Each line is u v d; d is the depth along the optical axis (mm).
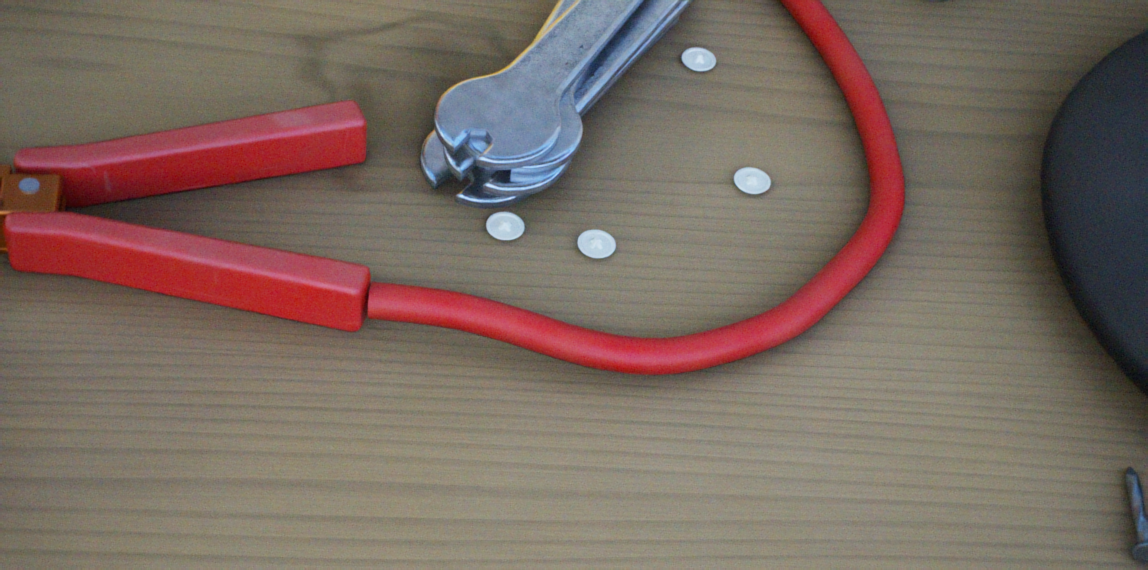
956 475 517
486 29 628
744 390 530
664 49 631
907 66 638
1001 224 588
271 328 527
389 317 522
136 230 521
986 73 639
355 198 566
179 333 523
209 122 583
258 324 528
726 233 573
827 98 622
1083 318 550
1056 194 569
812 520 501
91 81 590
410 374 521
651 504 499
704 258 564
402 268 548
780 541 495
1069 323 561
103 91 587
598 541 489
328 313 523
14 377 506
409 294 521
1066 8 669
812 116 615
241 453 496
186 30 611
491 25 630
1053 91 636
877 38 647
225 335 524
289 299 521
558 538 488
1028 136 619
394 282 544
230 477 491
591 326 540
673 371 525
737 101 616
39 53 596
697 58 625
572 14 601
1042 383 544
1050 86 638
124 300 529
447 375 522
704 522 496
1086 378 547
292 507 486
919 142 611
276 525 482
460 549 482
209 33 612
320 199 565
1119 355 534
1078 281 549
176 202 557
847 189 592
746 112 613
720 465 510
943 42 649
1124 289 538
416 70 610
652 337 540
